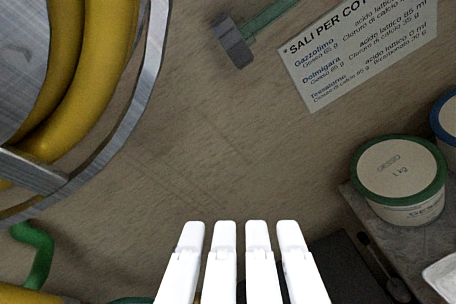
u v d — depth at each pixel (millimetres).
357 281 668
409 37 467
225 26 330
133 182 530
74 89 226
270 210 702
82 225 570
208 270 148
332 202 745
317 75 470
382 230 592
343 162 646
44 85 231
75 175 251
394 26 448
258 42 413
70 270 654
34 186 248
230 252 165
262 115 501
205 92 444
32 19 173
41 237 509
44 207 263
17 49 178
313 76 469
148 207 584
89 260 649
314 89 487
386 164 526
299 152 589
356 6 411
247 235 180
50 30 181
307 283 137
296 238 173
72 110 232
